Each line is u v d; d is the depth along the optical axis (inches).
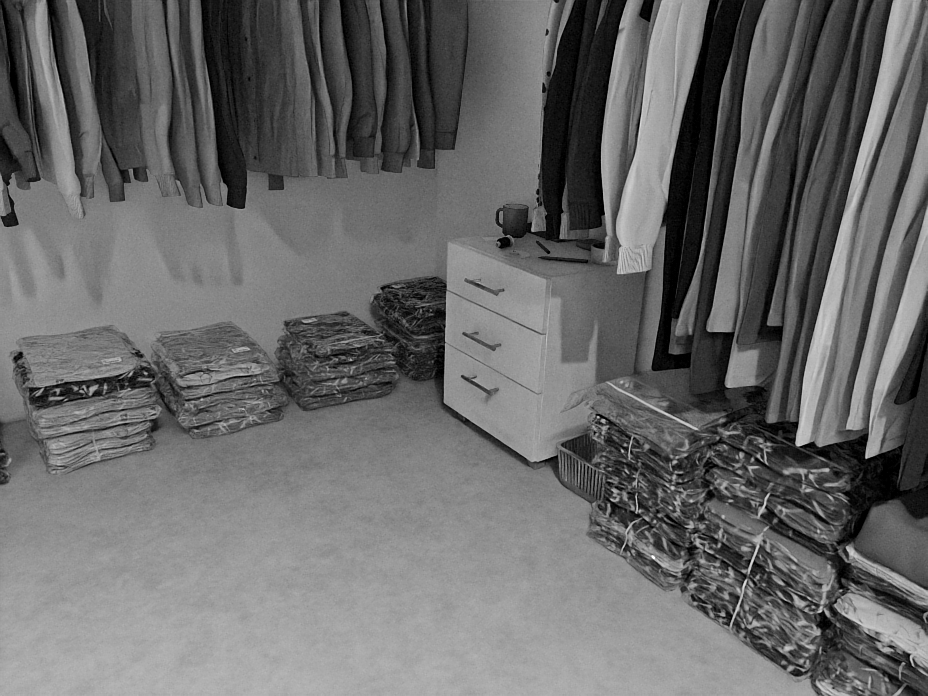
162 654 61.48
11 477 84.69
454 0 87.25
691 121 56.78
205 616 65.63
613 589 70.65
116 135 81.44
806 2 49.13
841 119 48.29
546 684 59.93
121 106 79.16
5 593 67.44
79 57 68.87
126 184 95.29
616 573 72.80
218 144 78.65
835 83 49.28
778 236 53.20
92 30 81.65
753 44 50.72
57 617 64.92
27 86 67.92
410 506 82.05
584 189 62.91
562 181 65.82
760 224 54.49
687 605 68.96
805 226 50.58
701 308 58.66
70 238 93.61
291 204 108.52
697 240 58.19
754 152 53.52
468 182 114.51
